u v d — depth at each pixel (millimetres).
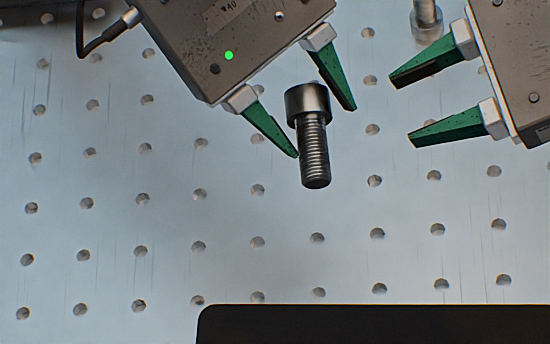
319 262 1218
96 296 1236
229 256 1234
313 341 1181
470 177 1233
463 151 1246
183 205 1265
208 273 1230
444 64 918
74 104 1333
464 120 882
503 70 876
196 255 1240
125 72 1341
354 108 928
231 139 1289
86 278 1246
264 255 1229
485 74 1293
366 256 1214
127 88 1332
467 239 1207
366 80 1304
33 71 1358
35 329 1230
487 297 1180
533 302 1171
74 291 1242
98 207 1277
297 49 1323
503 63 878
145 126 1309
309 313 1193
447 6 1319
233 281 1222
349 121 1278
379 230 1229
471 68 1284
